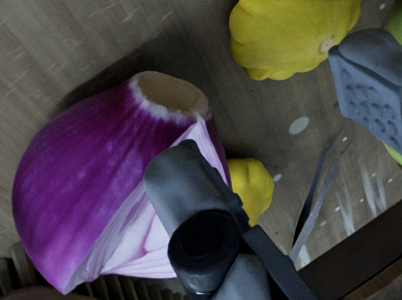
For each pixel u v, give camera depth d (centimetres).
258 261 9.9
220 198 11.1
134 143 17.5
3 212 24.2
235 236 10.4
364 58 12.5
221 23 22.4
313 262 113.7
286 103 27.8
